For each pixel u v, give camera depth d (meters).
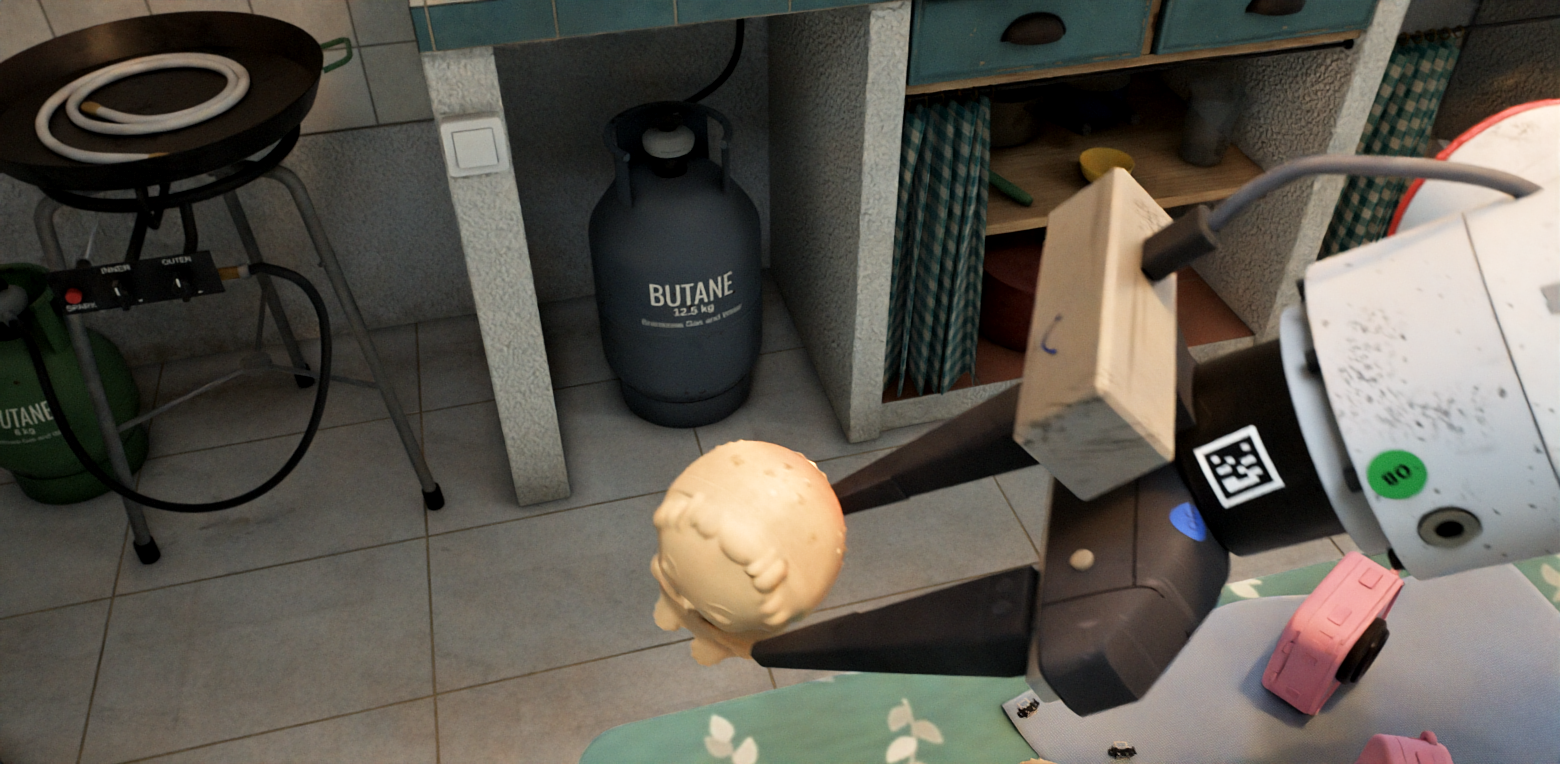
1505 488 0.234
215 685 1.753
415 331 2.414
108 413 1.759
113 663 1.782
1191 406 0.279
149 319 2.269
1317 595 0.656
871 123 1.724
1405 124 2.008
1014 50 1.710
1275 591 0.751
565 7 1.459
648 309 1.978
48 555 1.947
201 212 2.160
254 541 1.972
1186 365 0.285
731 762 0.656
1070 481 0.254
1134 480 0.292
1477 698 0.689
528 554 1.952
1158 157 2.217
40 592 1.887
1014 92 2.340
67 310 1.461
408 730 1.695
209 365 2.326
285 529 1.993
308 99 1.583
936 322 2.040
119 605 1.868
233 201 1.939
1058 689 0.271
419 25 1.424
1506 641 0.721
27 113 1.606
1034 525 2.006
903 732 0.671
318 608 1.864
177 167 1.454
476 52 1.496
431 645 1.812
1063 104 2.297
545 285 2.467
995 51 1.702
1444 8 2.642
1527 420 0.227
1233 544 0.283
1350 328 0.248
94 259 2.161
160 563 1.934
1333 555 1.957
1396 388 0.239
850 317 1.992
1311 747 0.664
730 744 0.665
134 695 1.739
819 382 2.294
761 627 0.356
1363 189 2.080
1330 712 0.682
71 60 1.701
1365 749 0.604
